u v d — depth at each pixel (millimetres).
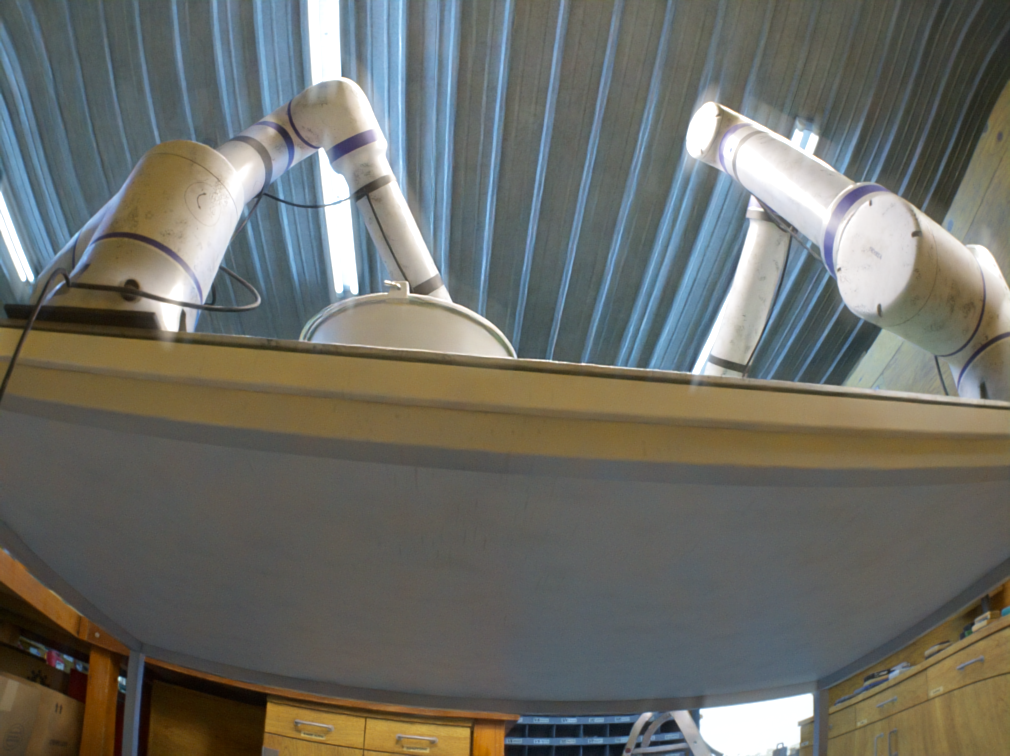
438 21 2712
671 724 4355
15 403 481
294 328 4417
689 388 525
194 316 658
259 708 2071
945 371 2415
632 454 497
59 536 859
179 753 1886
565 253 3820
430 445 488
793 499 619
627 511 638
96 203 3512
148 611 1139
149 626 1262
